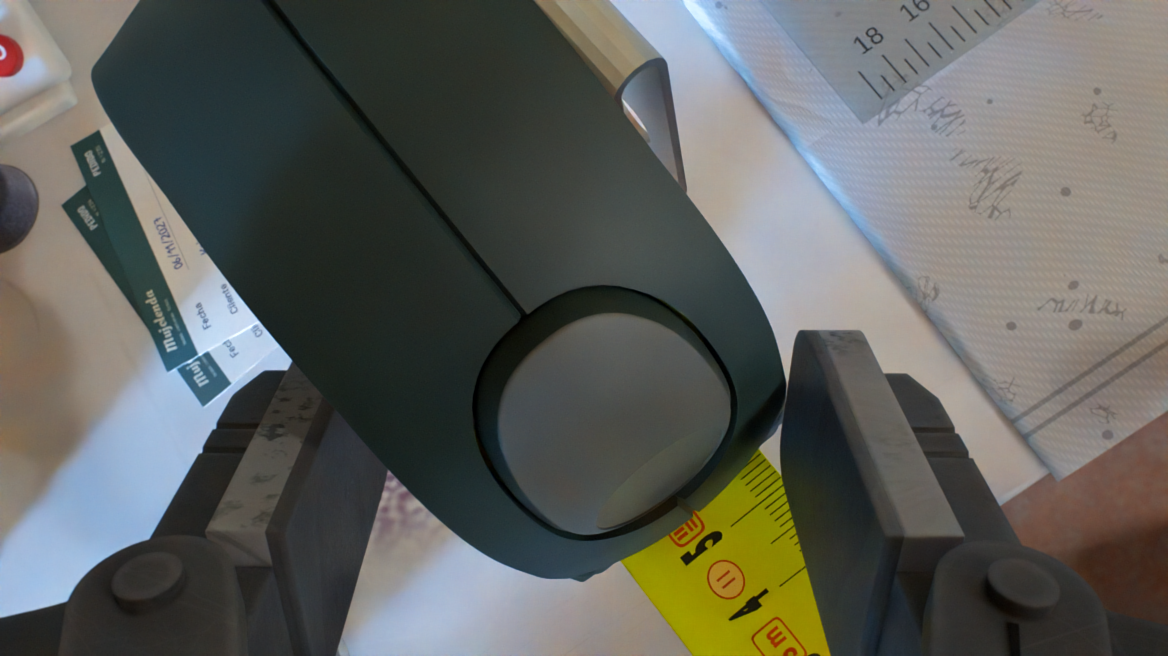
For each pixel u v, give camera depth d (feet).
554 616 1.028
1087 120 1.038
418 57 0.245
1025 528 3.428
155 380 1.143
